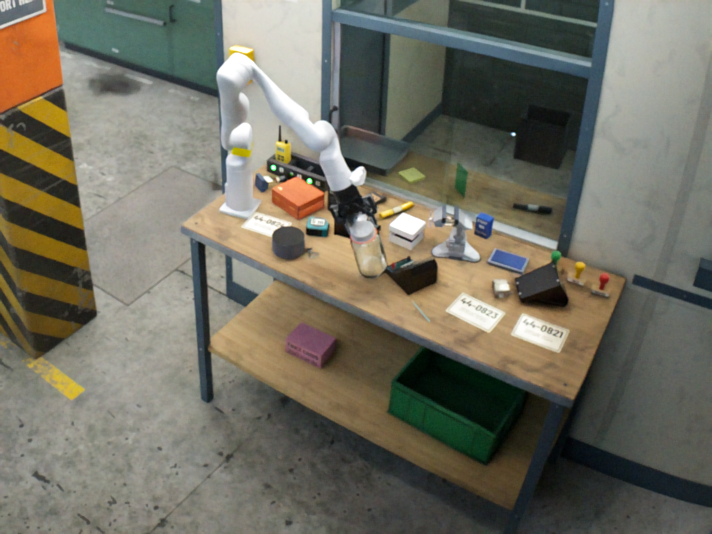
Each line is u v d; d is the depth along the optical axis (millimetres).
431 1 4529
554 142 4235
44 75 2905
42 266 3112
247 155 2528
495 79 4710
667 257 1973
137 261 3838
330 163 2128
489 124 4841
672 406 2062
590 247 2156
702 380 1963
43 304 3163
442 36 2309
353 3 3802
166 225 4123
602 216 2099
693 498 2030
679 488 2075
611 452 2277
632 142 1969
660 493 2140
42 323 3182
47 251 3116
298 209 2551
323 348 2653
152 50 5865
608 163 2041
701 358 1953
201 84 5599
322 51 2662
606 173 2054
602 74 1974
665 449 2108
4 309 3231
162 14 5647
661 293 2013
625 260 2080
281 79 2850
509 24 4523
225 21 2956
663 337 2041
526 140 4353
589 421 2317
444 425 2236
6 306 3202
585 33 4187
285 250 2357
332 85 2701
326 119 2750
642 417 2156
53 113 2982
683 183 1884
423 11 4462
